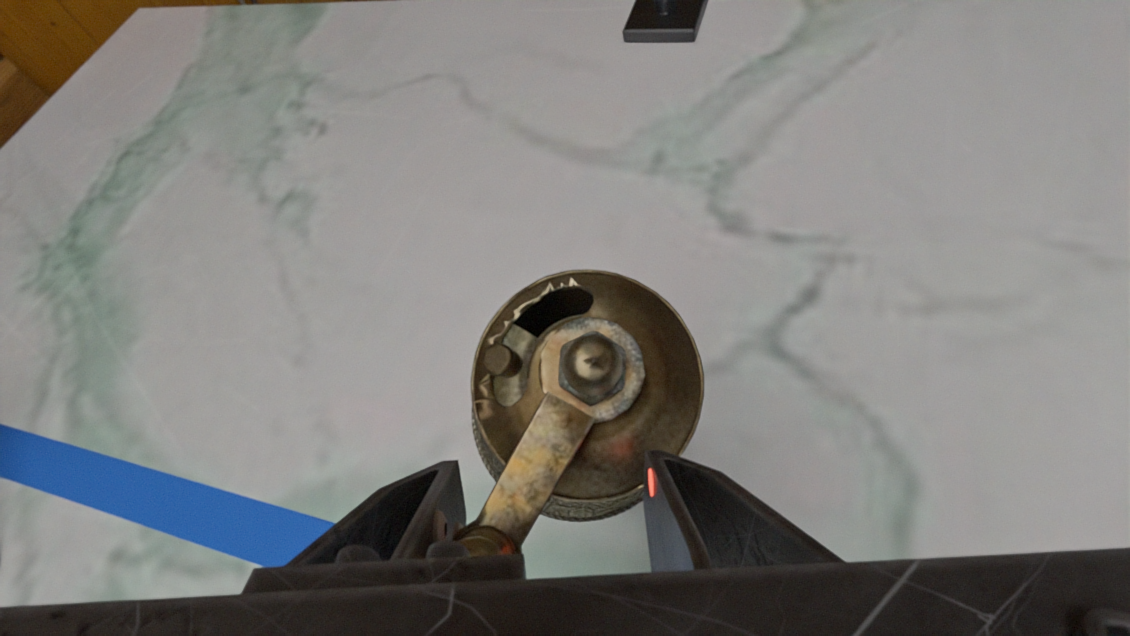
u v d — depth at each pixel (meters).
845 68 0.455
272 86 0.612
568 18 0.563
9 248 0.566
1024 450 0.298
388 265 0.452
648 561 0.309
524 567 0.054
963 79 0.426
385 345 0.415
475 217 0.458
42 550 0.389
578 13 0.564
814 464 0.316
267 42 0.659
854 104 0.435
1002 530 0.283
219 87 0.632
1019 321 0.331
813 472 0.314
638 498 0.196
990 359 0.324
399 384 0.396
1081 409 0.302
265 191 0.528
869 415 0.322
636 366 0.108
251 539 0.362
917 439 0.311
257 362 0.431
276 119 0.580
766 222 0.399
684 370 0.122
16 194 0.611
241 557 0.357
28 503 0.411
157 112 0.633
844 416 0.325
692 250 0.401
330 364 0.416
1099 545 0.272
